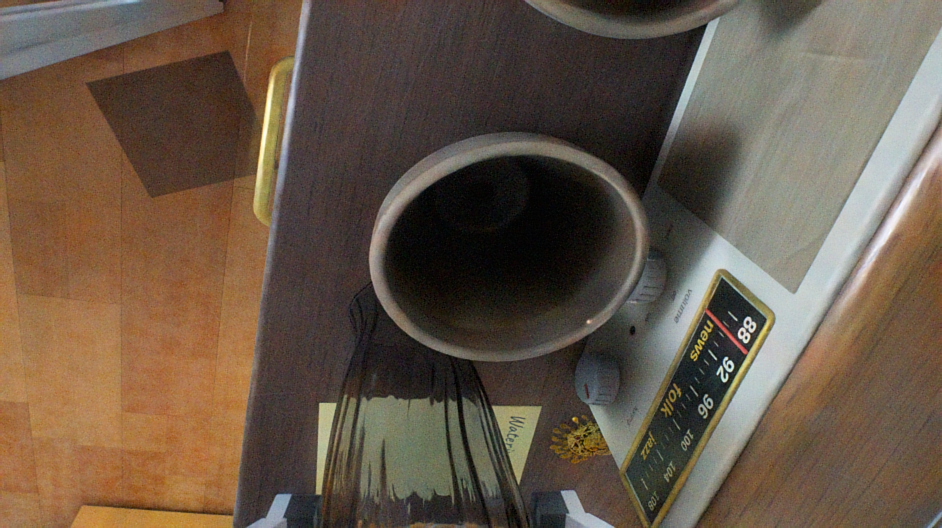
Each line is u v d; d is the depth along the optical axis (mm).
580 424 445
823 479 236
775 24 239
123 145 1101
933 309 196
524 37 303
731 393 237
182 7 799
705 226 273
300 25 289
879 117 186
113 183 1135
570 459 468
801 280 211
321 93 305
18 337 1277
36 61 444
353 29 291
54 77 1028
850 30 201
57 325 1274
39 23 443
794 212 217
